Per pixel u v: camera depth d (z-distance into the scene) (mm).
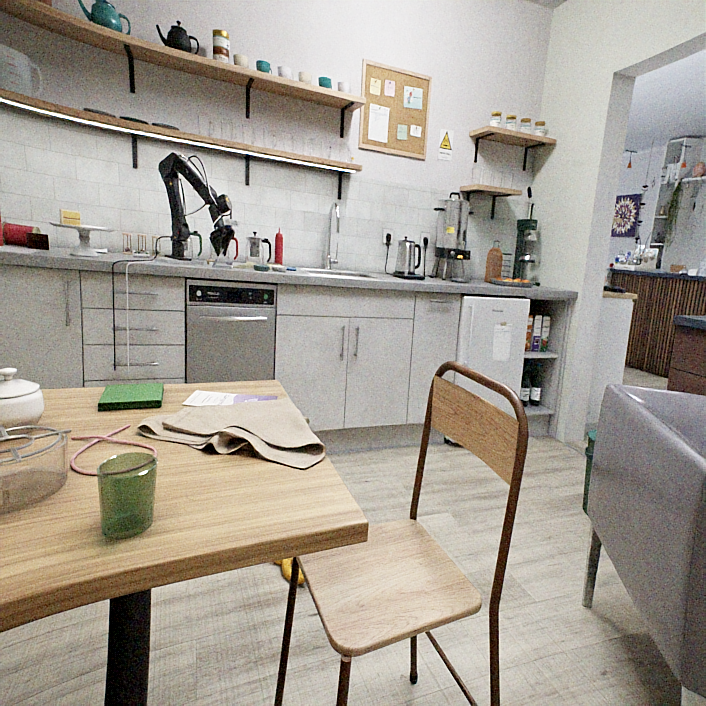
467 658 1571
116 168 2673
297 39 2944
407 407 2999
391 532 1259
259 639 1564
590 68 3289
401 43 3205
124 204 2713
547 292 3240
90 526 642
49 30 2500
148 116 2702
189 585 1768
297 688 1413
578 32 3395
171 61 2591
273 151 2757
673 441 1243
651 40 2904
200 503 710
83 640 1537
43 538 618
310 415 2738
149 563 582
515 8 3500
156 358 2369
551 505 2580
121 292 2227
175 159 2431
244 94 2874
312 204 3123
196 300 2382
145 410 1035
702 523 1109
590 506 1788
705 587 1122
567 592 1931
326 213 3169
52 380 2218
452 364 1237
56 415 975
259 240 2852
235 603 1701
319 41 2997
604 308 3535
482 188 3351
